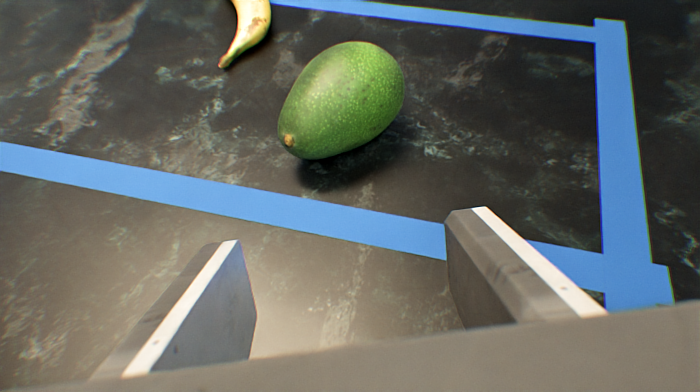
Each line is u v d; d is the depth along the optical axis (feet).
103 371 0.179
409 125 1.135
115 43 1.439
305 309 0.830
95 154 1.118
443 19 1.444
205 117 1.190
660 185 0.977
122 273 0.897
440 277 0.859
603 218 0.928
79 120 1.204
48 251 0.939
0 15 1.585
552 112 1.142
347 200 0.989
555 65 1.265
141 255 0.922
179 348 0.204
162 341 0.195
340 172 1.043
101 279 0.890
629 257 0.868
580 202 0.958
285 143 0.949
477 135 1.101
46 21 1.546
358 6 1.520
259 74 1.301
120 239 0.950
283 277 0.875
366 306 0.828
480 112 1.154
